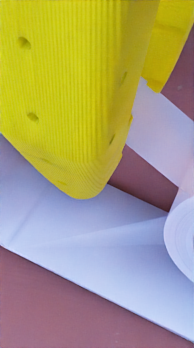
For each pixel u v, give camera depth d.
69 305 0.102
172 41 0.076
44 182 0.116
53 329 0.098
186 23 0.075
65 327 0.099
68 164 0.055
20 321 0.098
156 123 0.080
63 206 0.113
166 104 0.083
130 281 0.105
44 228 0.109
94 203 0.116
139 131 0.077
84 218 0.112
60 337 0.097
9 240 0.105
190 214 0.080
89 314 0.101
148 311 0.101
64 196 0.115
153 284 0.105
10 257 0.106
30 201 0.112
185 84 0.153
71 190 0.071
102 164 0.057
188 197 0.078
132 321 0.102
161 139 0.079
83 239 0.109
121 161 0.129
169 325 0.100
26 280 0.103
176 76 0.155
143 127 0.078
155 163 0.076
